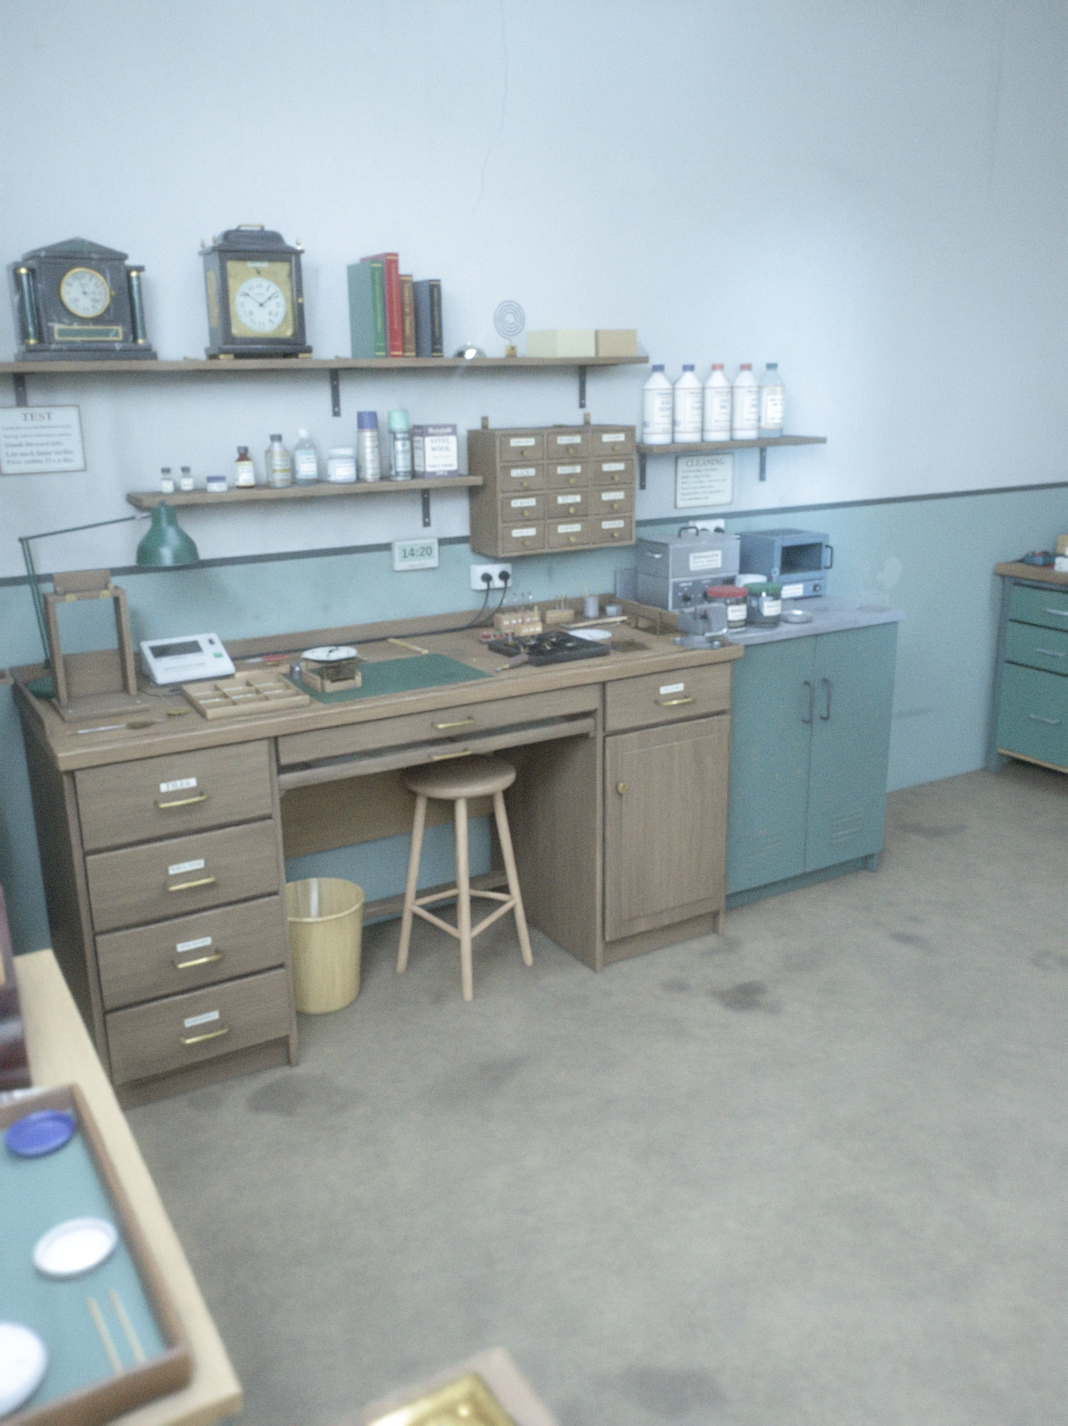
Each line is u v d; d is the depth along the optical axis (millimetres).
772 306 3923
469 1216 2407
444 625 3557
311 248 3126
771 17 3669
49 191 2791
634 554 3870
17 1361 867
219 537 3178
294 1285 2232
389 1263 2284
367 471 3230
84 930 2593
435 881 3772
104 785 2524
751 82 3686
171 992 2728
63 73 2750
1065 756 4618
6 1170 1116
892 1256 2281
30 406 2869
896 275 4162
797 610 3771
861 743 3801
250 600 3259
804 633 3544
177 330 3005
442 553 3520
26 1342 885
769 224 3842
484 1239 2343
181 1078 2823
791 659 3564
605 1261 2280
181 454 3079
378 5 3070
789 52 3731
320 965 3125
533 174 3392
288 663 3186
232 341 2907
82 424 2943
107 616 3077
